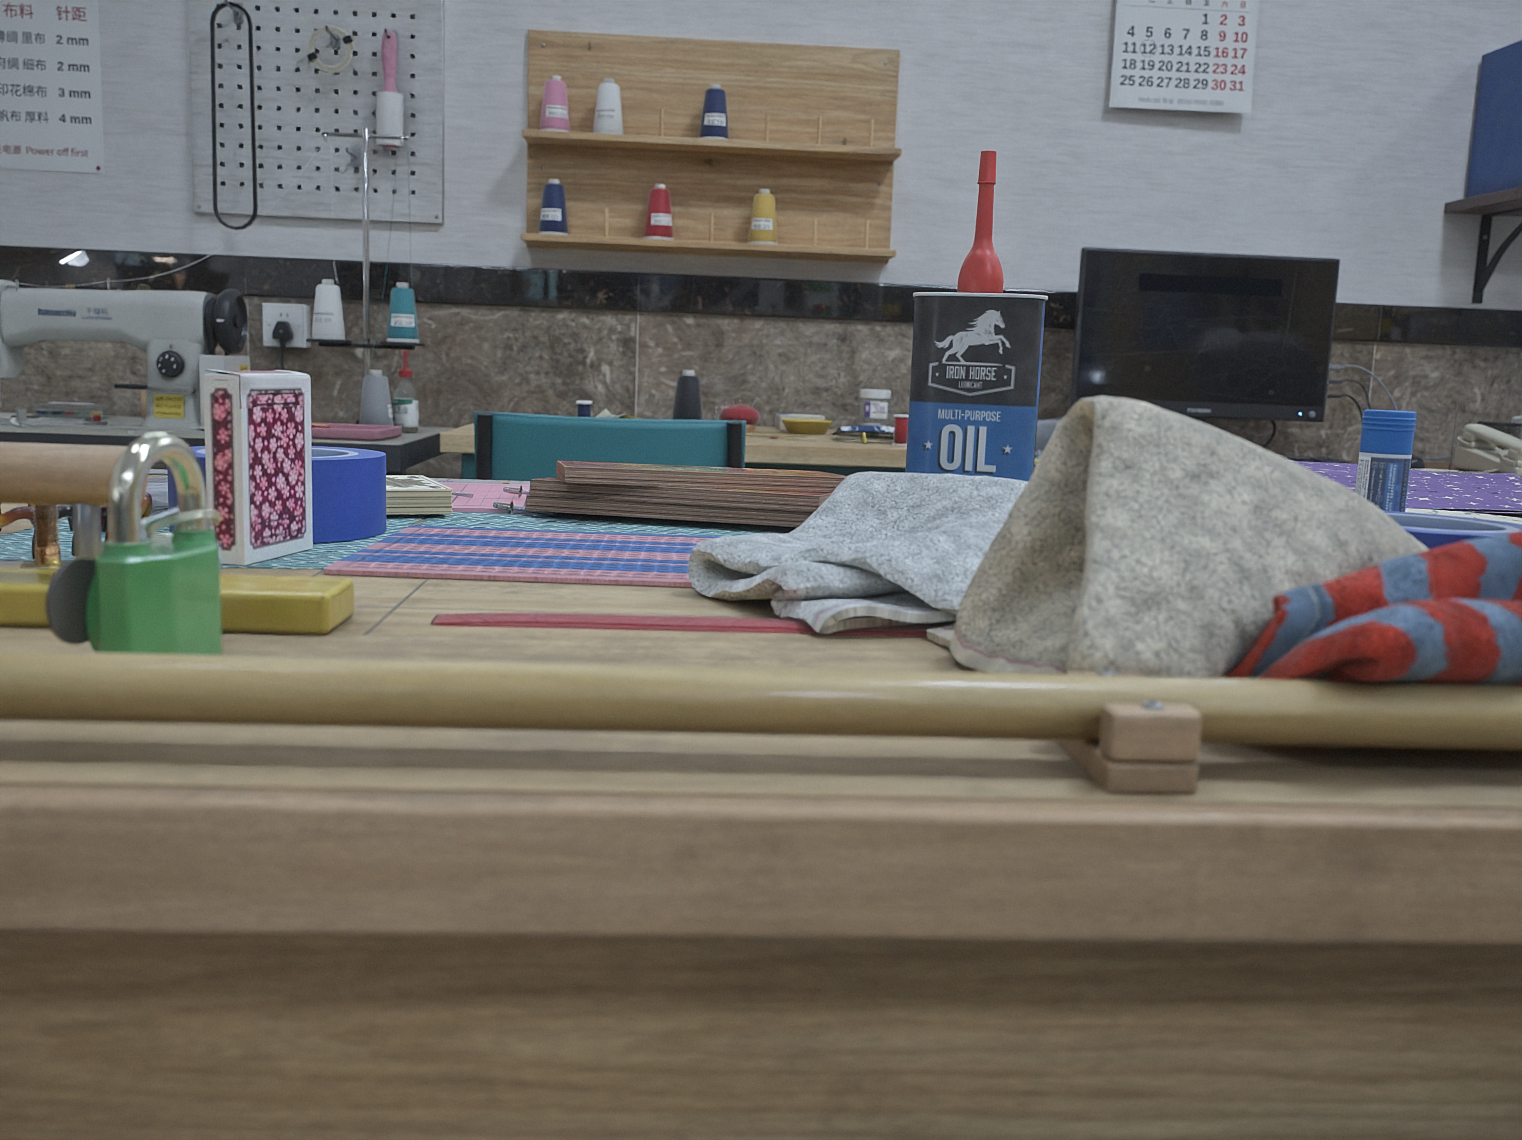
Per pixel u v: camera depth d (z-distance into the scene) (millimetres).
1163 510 421
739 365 2826
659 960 366
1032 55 2784
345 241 2755
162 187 2715
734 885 323
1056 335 2859
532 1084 370
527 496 879
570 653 482
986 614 479
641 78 2728
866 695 350
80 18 2655
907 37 2762
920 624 554
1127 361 2736
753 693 348
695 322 2806
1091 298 2711
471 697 343
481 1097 369
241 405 630
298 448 684
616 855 320
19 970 355
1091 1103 382
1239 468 447
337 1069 365
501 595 594
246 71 2676
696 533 833
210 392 632
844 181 2786
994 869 327
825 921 326
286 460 673
